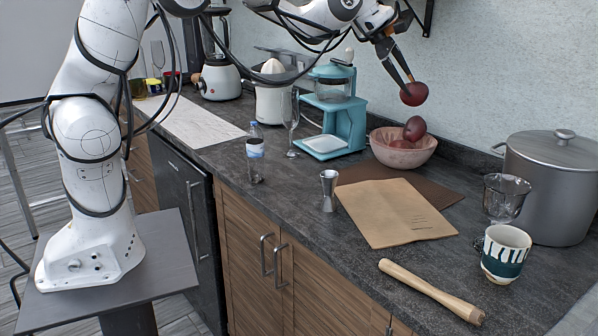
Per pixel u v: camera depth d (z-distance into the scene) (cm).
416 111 140.8
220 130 155.7
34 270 95.5
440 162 132.1
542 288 82.3
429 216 103.5
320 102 130.9
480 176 123.8
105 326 101.4
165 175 170.3
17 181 230.6
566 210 89.0
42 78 218.4
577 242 94.2
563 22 100.3
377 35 111.5
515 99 113.9
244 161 132.5
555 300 79.5
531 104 111.0
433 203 109.7
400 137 136.2
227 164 130.6
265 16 103.4
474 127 125.7
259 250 124.9
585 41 97.9
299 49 180.9
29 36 209.1
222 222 141.0
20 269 223.3
